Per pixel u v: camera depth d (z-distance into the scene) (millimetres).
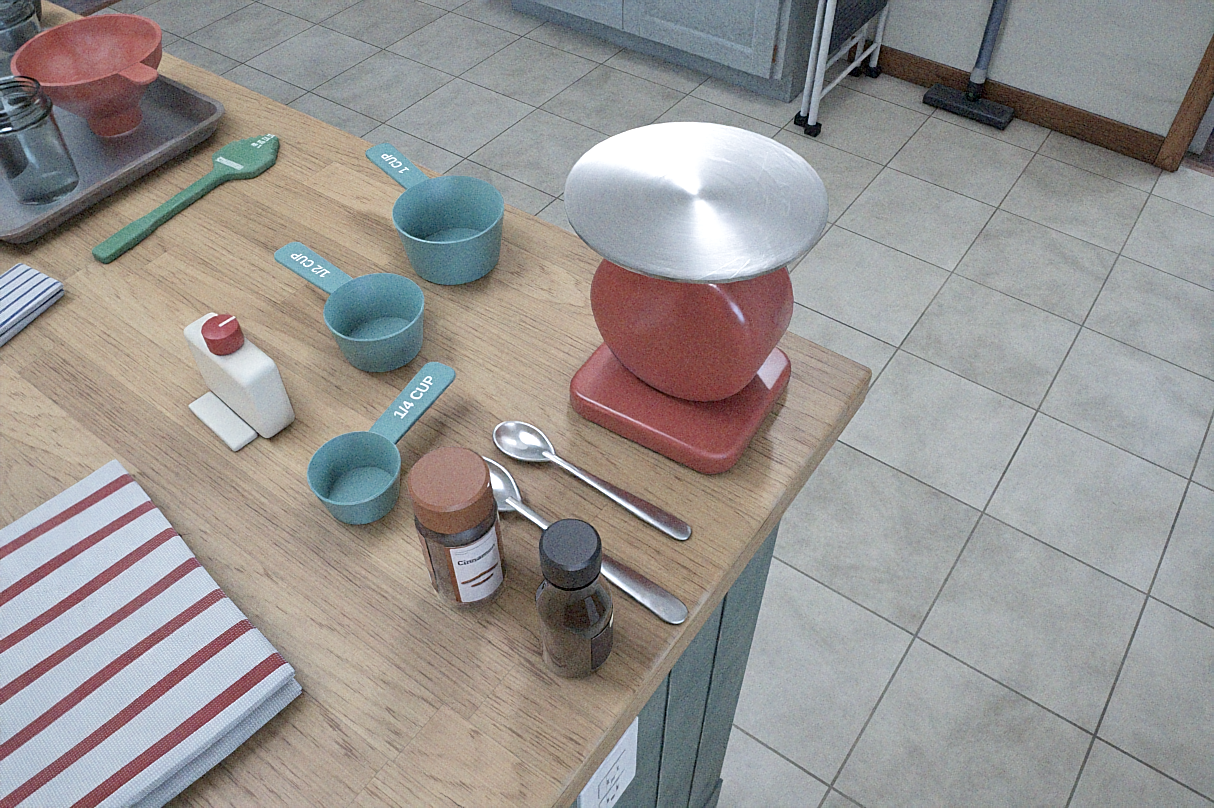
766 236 534
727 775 1404
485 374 700
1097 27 2350
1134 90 2389
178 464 645
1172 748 1417
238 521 613
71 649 521
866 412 1886
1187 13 2203
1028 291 2127
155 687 504
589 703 529
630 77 2767
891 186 2398
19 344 726
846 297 2115
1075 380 1940
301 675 541
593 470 640
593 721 522
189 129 886
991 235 2263
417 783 499
